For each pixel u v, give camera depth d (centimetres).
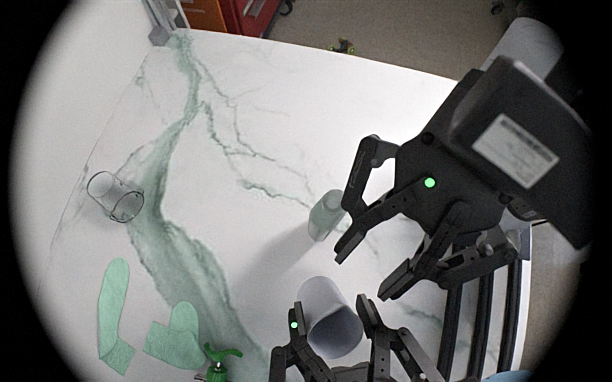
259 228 51.7
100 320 44.2
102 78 55.0
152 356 43.8
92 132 56.2
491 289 45.7
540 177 7.5
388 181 54.9
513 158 7.7
